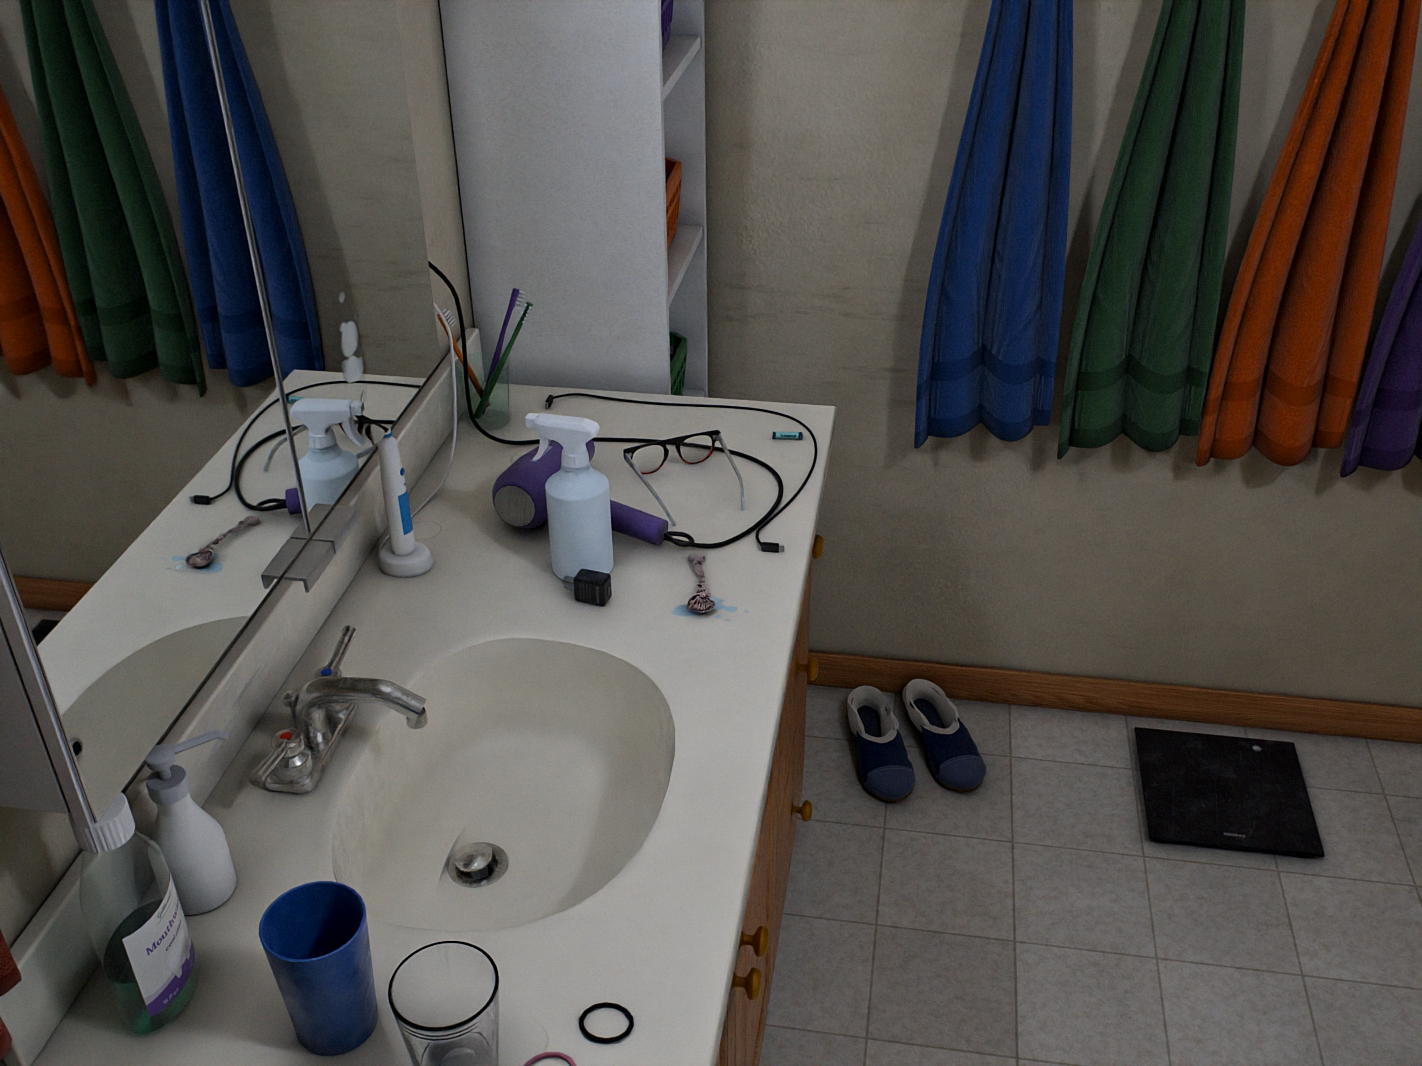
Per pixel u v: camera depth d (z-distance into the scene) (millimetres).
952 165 2236
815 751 2690
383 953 1206
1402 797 2567
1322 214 2100
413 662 1547
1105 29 2086
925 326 2295
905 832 2506
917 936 2306
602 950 1206
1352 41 1965
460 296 2048
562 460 1611
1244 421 2308
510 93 1908
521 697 1622
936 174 2249
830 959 2268
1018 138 2125
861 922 2333
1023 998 2199
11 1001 1077
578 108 1904
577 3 1827
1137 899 2368
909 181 2262
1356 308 2171
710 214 2350
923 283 2354
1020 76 2107
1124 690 2734
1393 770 2628
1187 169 2082
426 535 1765
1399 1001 2185
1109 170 2199
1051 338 2278
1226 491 2473
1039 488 2532
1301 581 2547
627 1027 1135
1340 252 2112
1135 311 2288
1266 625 2611
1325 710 2681
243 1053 1121
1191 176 2081
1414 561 2487
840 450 2557
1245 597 2586
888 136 2228
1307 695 2682
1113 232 2178
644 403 2060
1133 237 2160
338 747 1430
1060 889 2389
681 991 1169
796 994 2210
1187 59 2046
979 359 2367
